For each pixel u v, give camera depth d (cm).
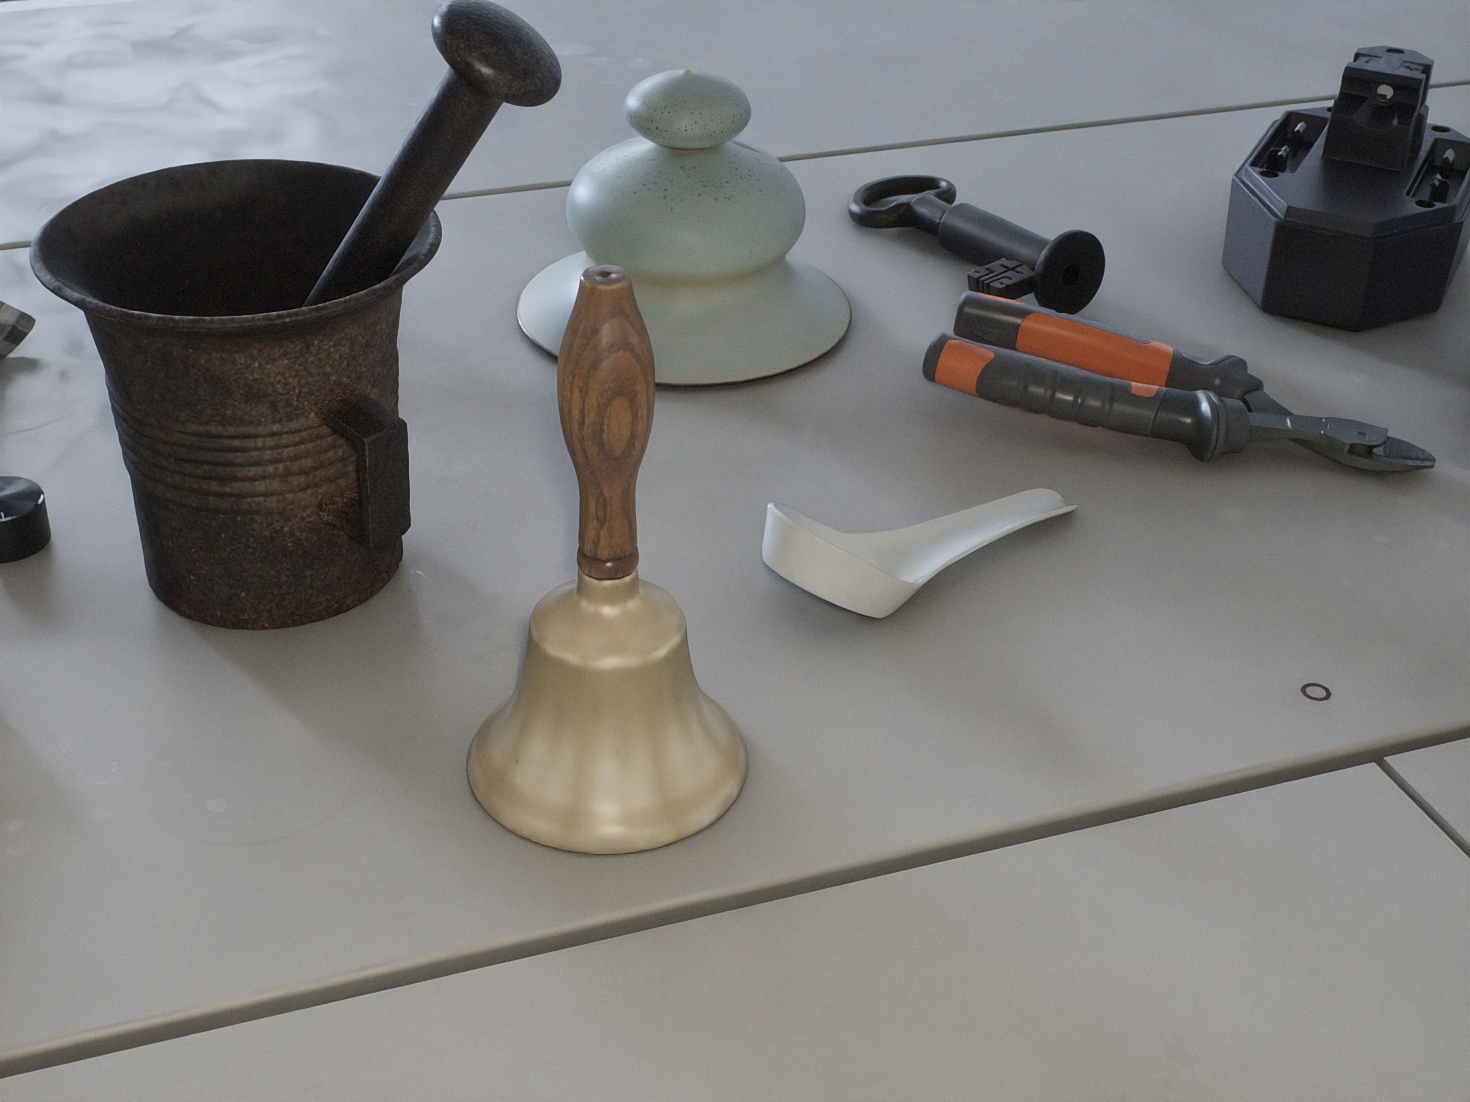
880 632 66.2
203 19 116.0
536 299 84.7
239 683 62.9
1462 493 74.7
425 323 84.2
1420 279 85.5
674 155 80.4
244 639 64.9
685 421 77.7
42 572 67.8
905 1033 51.5
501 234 91.9
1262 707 63.3
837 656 65.0
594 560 55.3
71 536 69.7
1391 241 83.2
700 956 53.6
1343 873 57.1
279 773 59.3
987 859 57.2
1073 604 67.9
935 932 54.6
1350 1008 52.6
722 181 79.8
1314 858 57.6
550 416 77.8
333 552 64.7
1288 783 60.4
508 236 91.8
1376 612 67.9
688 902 55.3
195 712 61.6
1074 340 79.7
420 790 58.8
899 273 89.6
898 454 76.0
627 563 55.5
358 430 60.5
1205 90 110.5
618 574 55.4
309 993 52.2
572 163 99.3
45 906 54.3
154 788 58.5
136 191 65.5
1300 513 73.2
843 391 80.1
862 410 78.9
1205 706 63.2
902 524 71.8
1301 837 58.3
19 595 66.6
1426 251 84.7
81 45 111.7
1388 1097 50.1
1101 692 63.7
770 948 53.9
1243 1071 50.7
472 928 54.0
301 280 67.5
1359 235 83.2
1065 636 66.3
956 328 80.9
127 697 62.1
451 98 57.7
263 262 67.3
